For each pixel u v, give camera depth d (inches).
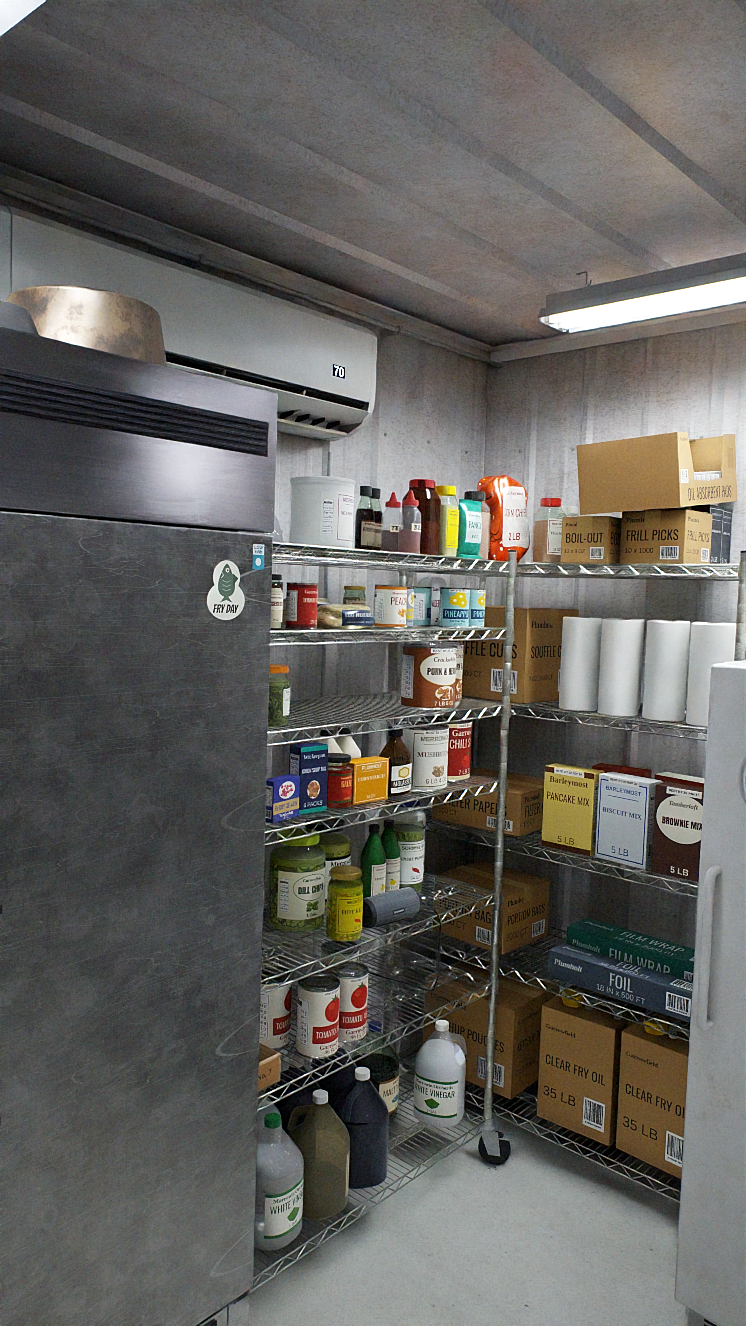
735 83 67.18
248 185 86.93
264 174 84.51
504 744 111.95
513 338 135.41
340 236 98.68
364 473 122.34
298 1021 94.88
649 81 67.30
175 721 60.72
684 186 82.02
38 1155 55.57
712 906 83.17
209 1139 65.35
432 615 112.35
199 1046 64.10
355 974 98.07
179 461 59.54
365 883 105.39
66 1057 56.51
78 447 54.29
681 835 102.82
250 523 64.21
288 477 112.57
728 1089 84.40
